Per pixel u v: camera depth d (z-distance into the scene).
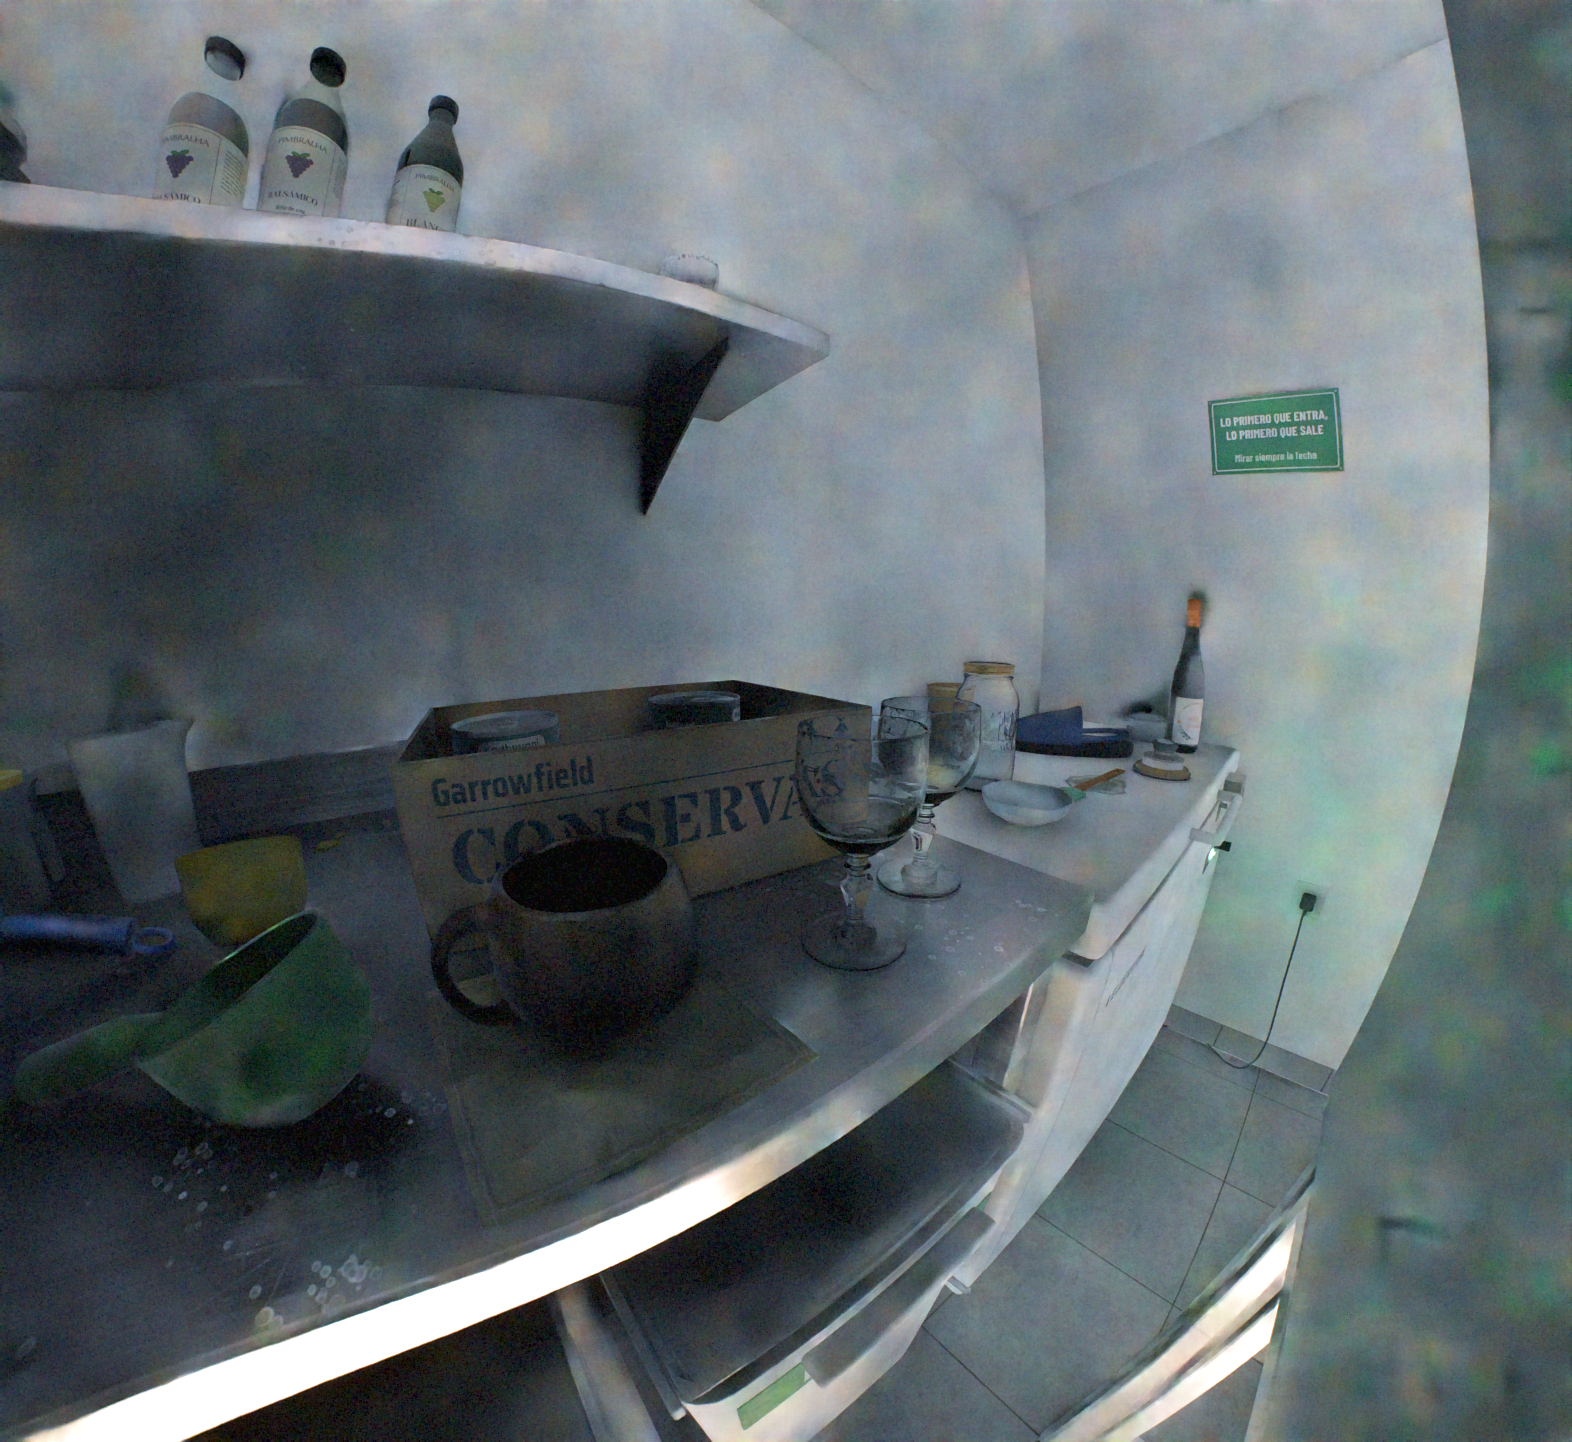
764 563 0.823
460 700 0.585
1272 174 0.593
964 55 0.609
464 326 0.372
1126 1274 0.570
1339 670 0.798
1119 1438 0.243
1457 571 0.561
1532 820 0.086
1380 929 0.733
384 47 0.284
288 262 0.214
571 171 0.483
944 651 1.146
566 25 0.388
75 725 0.289
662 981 0.217
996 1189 0.508
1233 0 0.360
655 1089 0.199
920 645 1.091
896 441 0.954
